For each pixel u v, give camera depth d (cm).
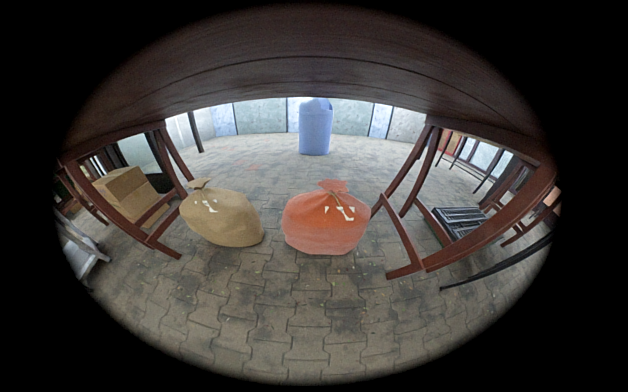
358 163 174.8
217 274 49.5
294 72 14.5
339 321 32.7
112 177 42.2
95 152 41.6
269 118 386.0
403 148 300.9
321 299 42.6
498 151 149.4
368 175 143.6
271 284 48.5
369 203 100.7
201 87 15.4
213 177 135.5
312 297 43.5
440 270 47.2
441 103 17.7
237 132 419.7
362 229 46.4
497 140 15.2
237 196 52.3
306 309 38.3
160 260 48.2
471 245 21.0
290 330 29.1
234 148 245.6
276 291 45.6
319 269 56.4
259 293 44.0
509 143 12.0
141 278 34.2
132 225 32.9
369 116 360.5
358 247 67.1
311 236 47.9
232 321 29.7
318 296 44.0
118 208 50.6
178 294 34.6
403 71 8.9
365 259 60.3
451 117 28.4
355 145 273.6
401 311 32.6
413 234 72.4
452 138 306.7
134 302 19.8
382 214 89.8
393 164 181.4
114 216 25.5
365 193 112.6
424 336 17.1
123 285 24.7
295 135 365.0
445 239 44.0
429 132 42.0
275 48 6.4
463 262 47.3
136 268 38.0
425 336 16.9
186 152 252.4
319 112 149.2
